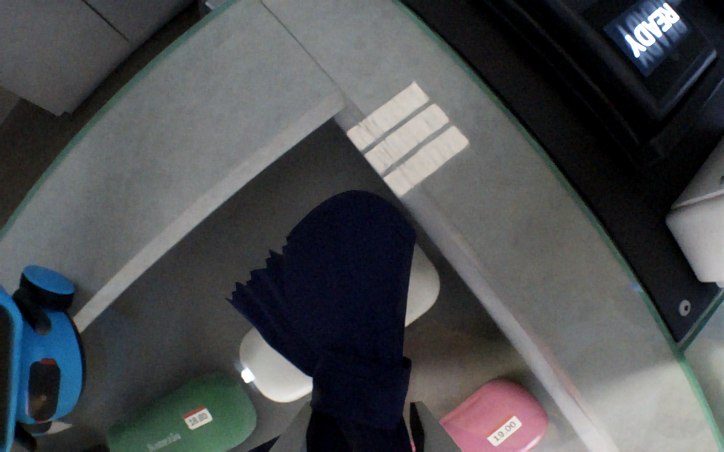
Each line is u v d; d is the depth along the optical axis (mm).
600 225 183
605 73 159
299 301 153
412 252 168
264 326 179
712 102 181
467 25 201
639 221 177
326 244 158
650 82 146
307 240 163
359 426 144
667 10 150
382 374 141
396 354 146
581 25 155
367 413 139
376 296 150
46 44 924
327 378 142
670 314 168
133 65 1303
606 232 182
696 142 179
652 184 179
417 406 161
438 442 126
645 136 167
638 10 152
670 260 172
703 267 156
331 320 148
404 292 157
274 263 183
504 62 196
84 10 943
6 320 131
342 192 173
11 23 754
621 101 163
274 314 177
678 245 173
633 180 180
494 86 195
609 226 179
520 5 175
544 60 187
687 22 148
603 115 172
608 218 179
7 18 729
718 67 150
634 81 148
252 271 186
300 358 173
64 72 1072
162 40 1305
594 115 179
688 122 148
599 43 153
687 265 170
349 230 161
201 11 1002
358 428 144
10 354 133
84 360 182
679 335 165
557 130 188
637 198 179
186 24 1303
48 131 1315
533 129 190
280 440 126
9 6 705
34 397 142
